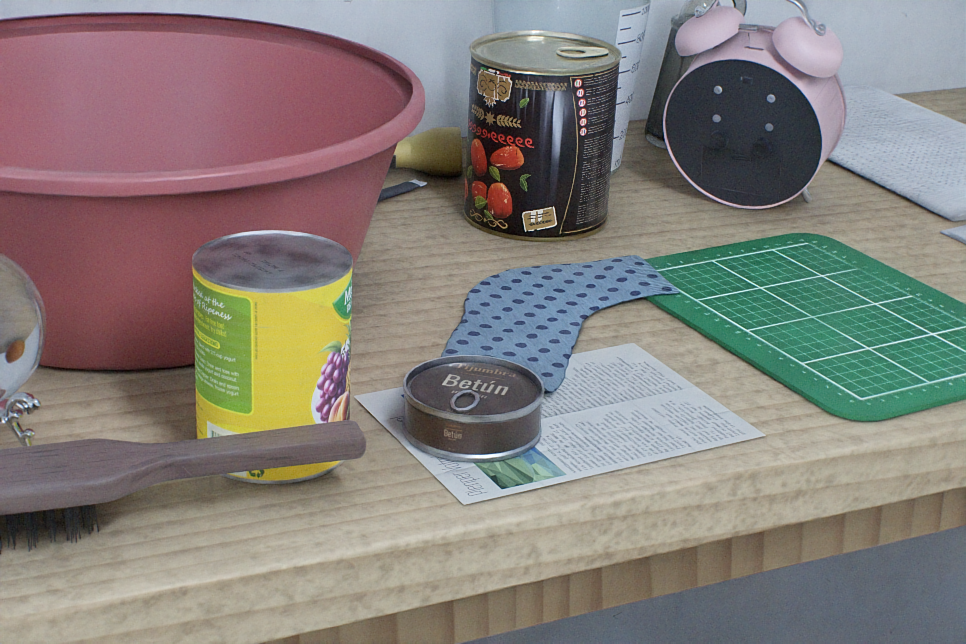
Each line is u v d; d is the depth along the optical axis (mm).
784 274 1075
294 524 770
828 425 889
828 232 1162
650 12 1362
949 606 1816
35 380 894
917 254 1130
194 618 729
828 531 1006
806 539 1000
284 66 1103
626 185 1235
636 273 1058
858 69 1477
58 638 703
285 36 1111
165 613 722
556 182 1103
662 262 1084
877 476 881
